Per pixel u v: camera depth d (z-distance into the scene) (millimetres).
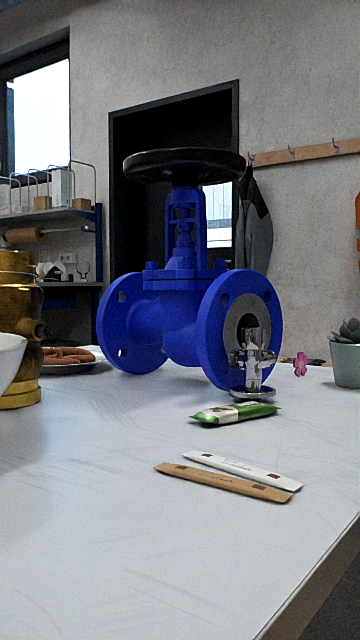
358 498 350
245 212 3191
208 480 372
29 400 619
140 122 4028
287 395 677
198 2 3432
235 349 649
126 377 810
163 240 4105
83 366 849
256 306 694
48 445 468
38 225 4481
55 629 217
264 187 3237
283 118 3138
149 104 3706
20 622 221
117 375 828
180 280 700
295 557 274
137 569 263
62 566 266
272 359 645
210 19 3387
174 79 3579
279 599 237
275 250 3220
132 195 4130
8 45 4581
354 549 318
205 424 538
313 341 3112
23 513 328
